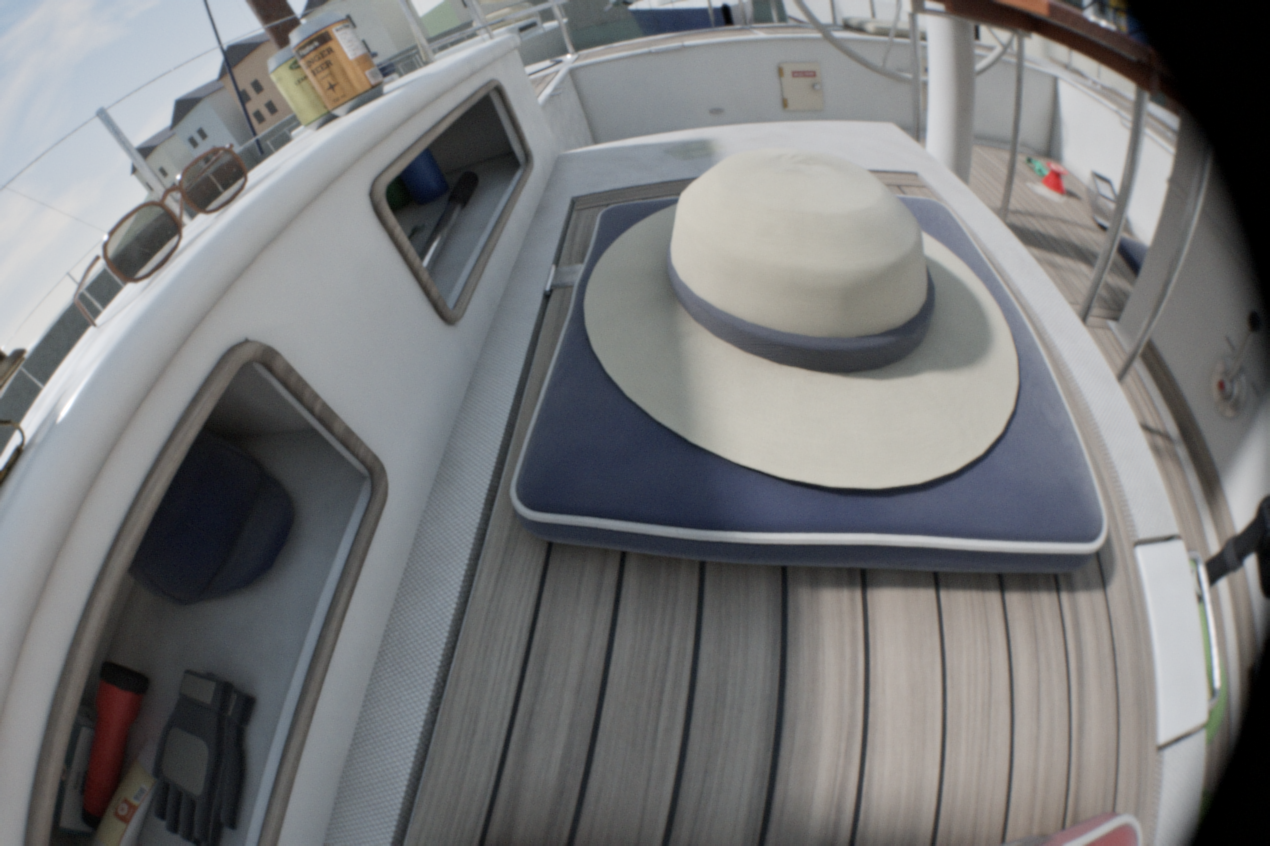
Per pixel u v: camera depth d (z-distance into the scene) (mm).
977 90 791
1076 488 123
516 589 297
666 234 352
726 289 238
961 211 311
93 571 142
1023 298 234
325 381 271
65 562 130
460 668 280
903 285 179
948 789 126
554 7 1463
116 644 387
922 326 188
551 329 433
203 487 343
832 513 196
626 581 272
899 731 158
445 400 396
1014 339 179
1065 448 135
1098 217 511
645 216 398
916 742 150
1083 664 107
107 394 141
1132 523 114
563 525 268
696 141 589
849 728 173
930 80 548
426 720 270
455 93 402
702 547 232
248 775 246
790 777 173
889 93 1053
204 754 242
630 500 248
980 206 302
